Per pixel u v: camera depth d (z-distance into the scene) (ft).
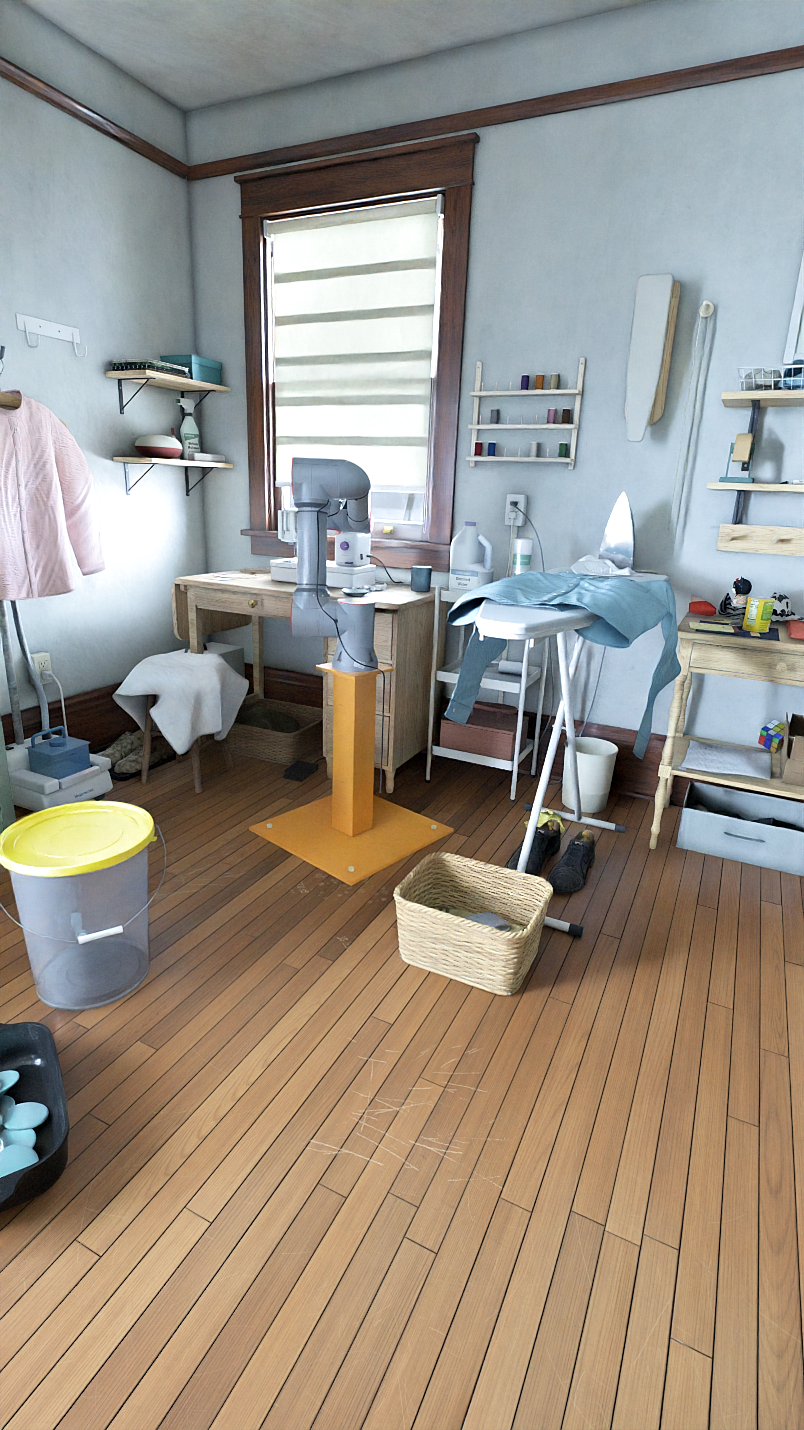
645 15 7.143
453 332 8.735
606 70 7.405
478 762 9.000
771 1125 4.445
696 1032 5.196
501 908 6.222
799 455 7.537
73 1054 4.773
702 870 7.478
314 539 6.973
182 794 8.775
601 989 5.609
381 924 6.328
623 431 8.234
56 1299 3.352
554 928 6.348
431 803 8.805
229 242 9.819
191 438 10.356
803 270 7.069
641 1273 3.567
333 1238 3.674
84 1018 5.093
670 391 7.915
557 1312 3.382
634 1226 3.795
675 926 6.474
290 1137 4.231
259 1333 3.251
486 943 5.374
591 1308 3.404
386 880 7.040
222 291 10.065
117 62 8.503
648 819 8.607
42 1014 5.115
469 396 8.913
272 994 5.408
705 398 7.783
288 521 9.320
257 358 10.028
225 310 10.123
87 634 9.612
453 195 8.324
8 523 7.104
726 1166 4.159
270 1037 4.987
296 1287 3.443
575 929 6.244
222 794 8.820
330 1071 4.719
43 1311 3.302
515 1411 3.013
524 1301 3.423
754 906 6.846
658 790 7.667
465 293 8.583
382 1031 5.084
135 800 8.560
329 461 6.881
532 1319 3.349
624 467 8.331
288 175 9.132
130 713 8.729
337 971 5.693
